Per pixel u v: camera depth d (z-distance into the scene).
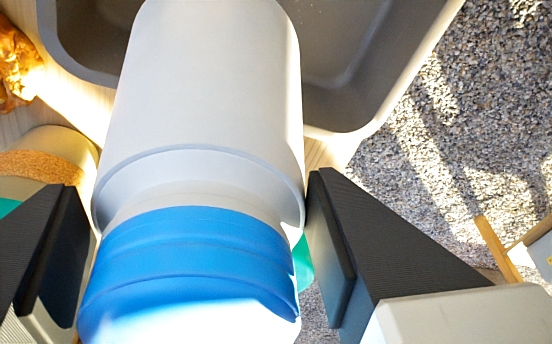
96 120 0.306
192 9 0.104
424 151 1.535
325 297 0.076
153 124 0.074
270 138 0.079
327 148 0.345
